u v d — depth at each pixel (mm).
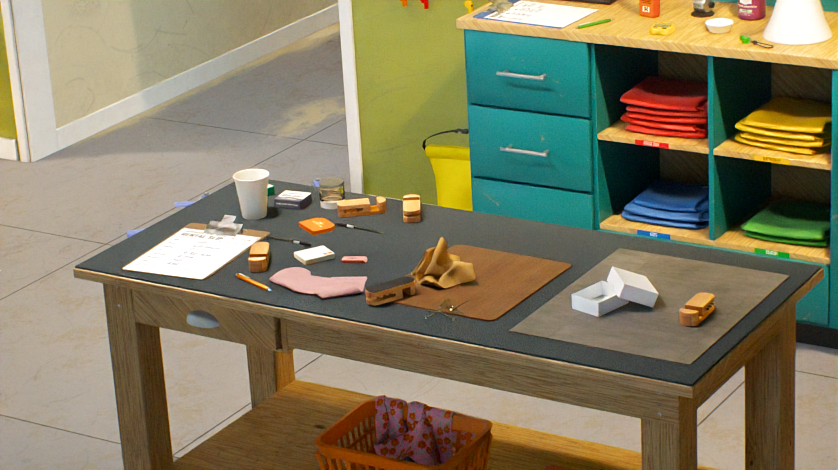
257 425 5551
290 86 9228
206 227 5322
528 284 4888
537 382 4607
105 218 7825
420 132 7451
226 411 6253
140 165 8360
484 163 6782
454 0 7202
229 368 6534
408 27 7334
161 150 8517
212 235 5293
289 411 5618
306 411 5612
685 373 4410
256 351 5724
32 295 7171
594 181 6613
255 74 9424
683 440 4484
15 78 8352
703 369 4424
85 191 8113
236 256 5154
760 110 6396
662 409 4462
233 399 6327
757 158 6295
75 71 8624
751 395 4968
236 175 5399
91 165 8393
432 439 5197
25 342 6806
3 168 8418
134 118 8924
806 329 6452
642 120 6525
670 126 6475
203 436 6108
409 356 4766
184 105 9057
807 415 6020
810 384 6205
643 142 6477
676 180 6956
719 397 6158
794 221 6493
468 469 5079
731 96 6418
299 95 9099
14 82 8362
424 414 5219
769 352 4906
